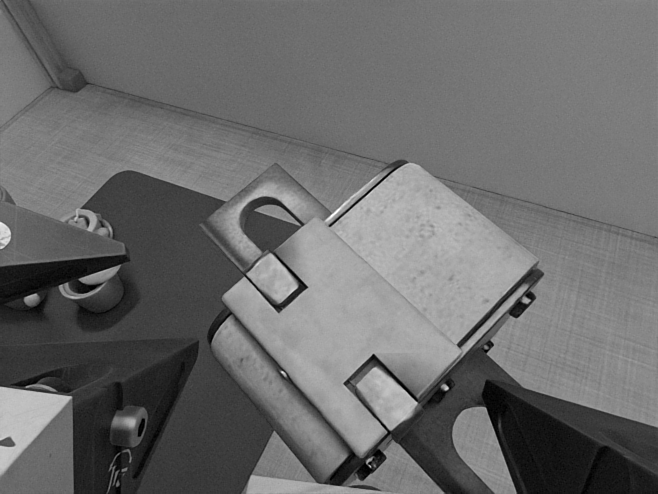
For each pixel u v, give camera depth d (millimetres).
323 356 101
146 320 523
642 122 447
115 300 525
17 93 757
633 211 529
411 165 128
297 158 660
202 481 423
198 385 475
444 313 108
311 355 102
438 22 459
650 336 475
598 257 533
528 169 547
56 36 740
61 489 56
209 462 432
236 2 543
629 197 517
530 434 97
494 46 453
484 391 124
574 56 428
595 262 529
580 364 463
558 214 572
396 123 580
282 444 439
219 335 114
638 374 453
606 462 74
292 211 164
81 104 769
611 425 89
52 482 54
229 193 630
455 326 107
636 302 497
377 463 104
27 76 763
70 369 75
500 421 113
